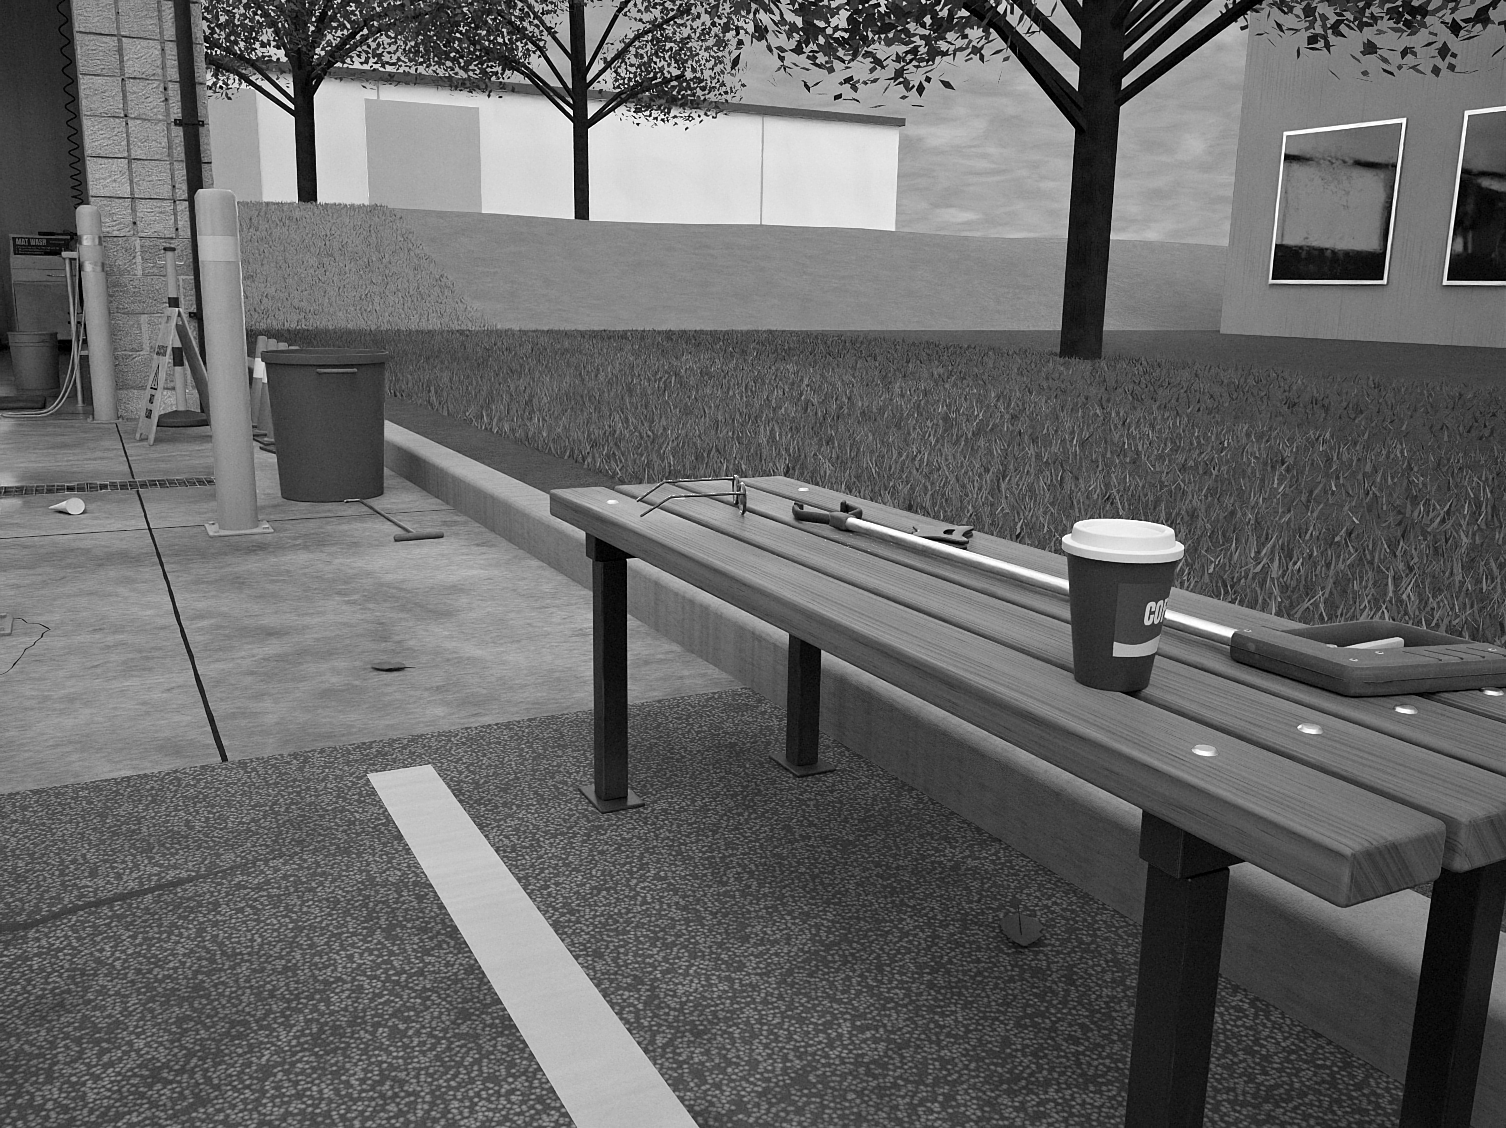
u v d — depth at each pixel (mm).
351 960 1449
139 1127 1159
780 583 1346
